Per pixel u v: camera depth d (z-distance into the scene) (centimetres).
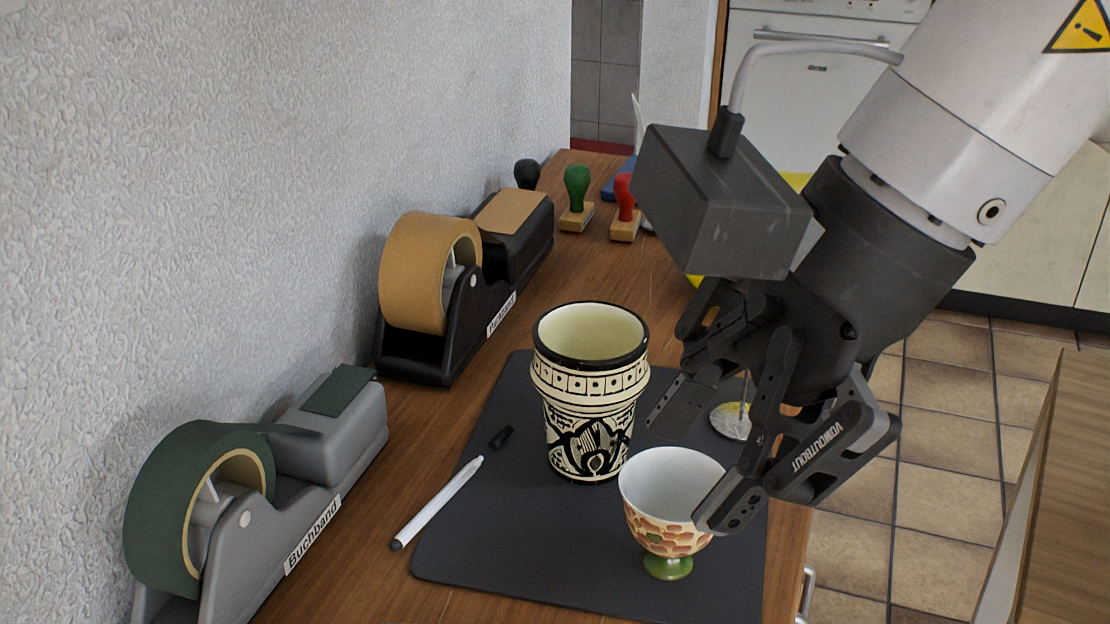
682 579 61.9
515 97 109.6
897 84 37.7
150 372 58.4
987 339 241.4
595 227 105.3
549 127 123.1
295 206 70.4
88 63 49.7
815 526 185.5
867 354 40.4
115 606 59.1
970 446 206.0
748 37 228.7
